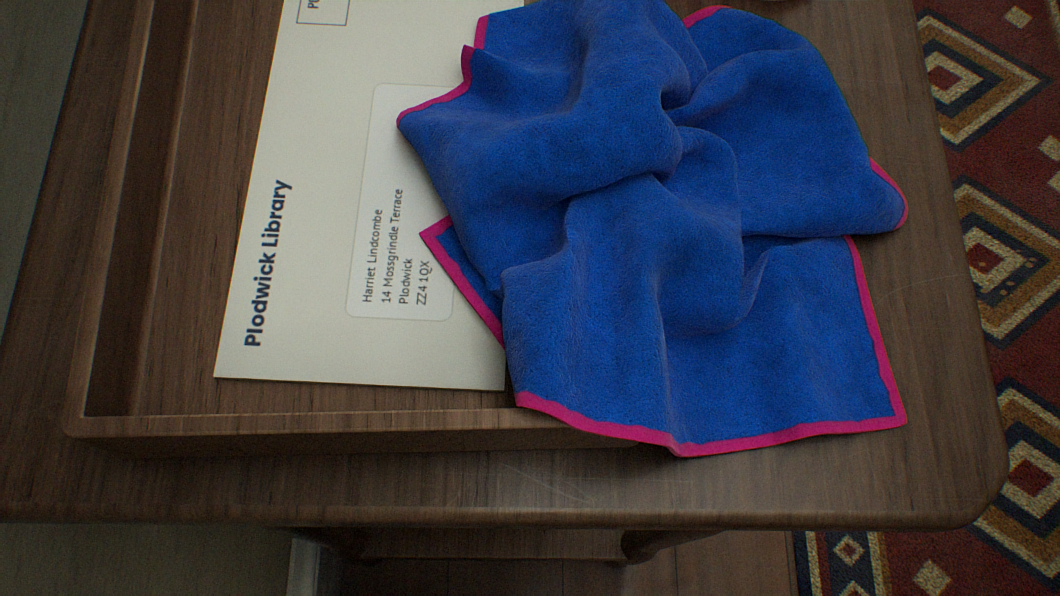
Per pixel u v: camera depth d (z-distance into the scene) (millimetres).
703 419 307
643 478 303
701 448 300
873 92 370
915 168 356
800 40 344
